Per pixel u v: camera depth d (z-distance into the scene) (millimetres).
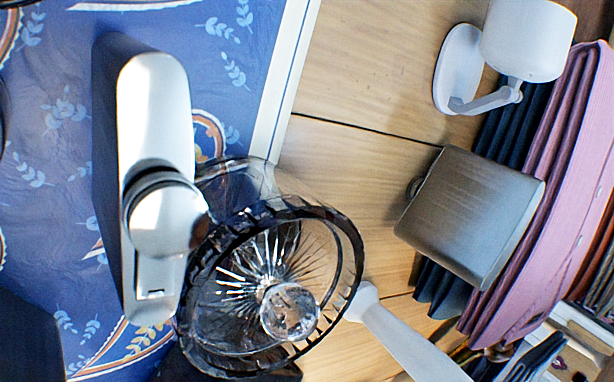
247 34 198
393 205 334
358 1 226
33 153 162
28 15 136
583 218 365
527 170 311
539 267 321
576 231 363
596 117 278
